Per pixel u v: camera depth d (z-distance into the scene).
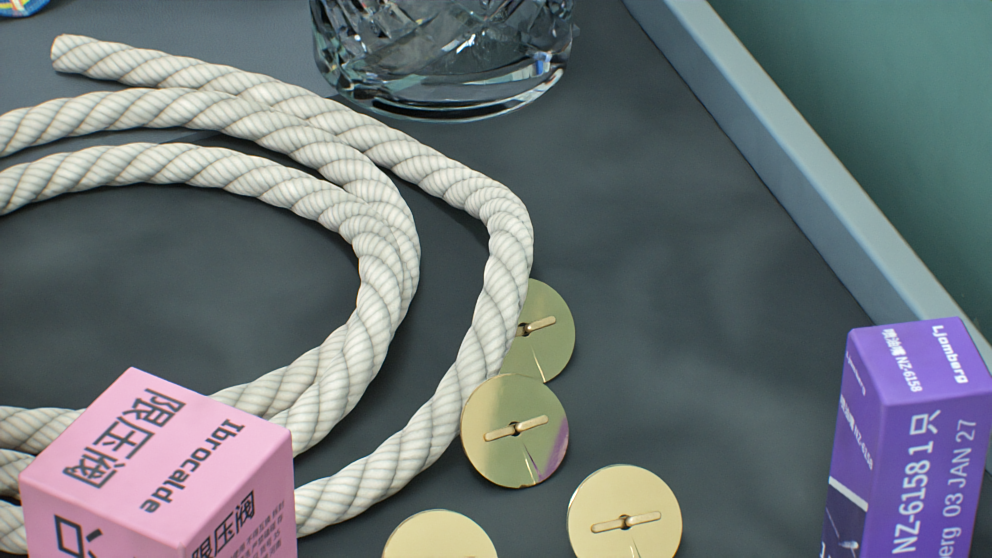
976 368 0.546
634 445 0.632
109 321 0.666
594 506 0.594
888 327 0.557
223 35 0.769
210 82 0.733
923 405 0.539
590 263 0.689
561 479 0.622
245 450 0.514
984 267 0.677
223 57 0.760
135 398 0.526
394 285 0.646
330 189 0.691
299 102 0.725
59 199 0.707
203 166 0.706
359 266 0.656
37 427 0.618
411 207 0.707
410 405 0.642
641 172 0.722
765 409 0.643
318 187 0.692
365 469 0.607
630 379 0.652
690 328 0.668
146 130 0.729
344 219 0.678
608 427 0.637
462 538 0.584
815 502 0.617
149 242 0.693
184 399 0.526
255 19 0.776
